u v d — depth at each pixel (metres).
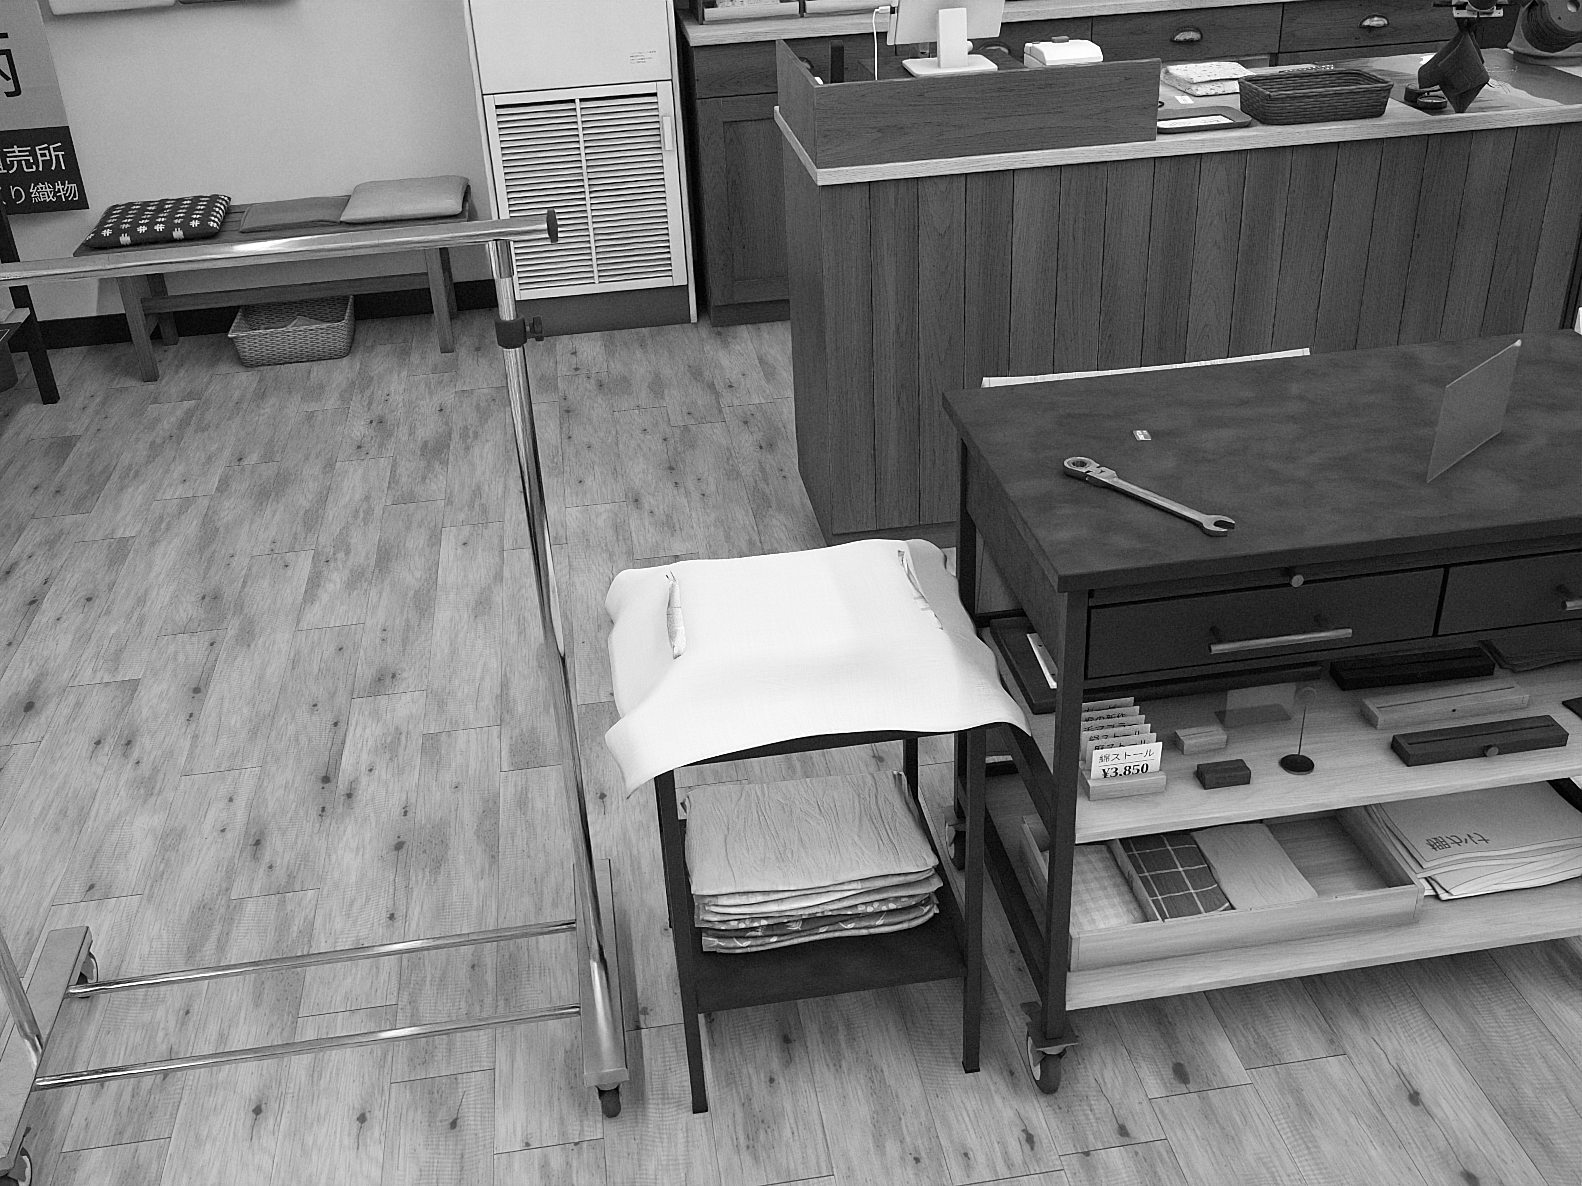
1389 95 3.240
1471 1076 2.168
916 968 2.123
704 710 1.896
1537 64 3.619
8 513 4.001
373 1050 2.310
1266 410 2.090
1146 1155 2.078
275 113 4.847
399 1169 2.116
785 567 2.103
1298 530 1.790
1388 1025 2.258
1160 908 2.179
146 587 3.613
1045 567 1.774
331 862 2.700
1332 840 2.321
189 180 4.905
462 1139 2.157
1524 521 1.784
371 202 4.670
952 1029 2.293
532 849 2.706
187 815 2.838
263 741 3.036
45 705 3.187
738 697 1.909
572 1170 2.102
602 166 4.721
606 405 4.438
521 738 3.003
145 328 4.713
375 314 5.183
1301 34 4.746
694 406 4.401
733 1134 2.142
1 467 4.261
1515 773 1.995
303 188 4.967
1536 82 3.463
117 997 2.433
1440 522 1.791
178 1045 2.337
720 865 2.161
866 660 1.933
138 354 4.731
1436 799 2.361
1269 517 1.821
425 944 2.329
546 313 4.918
